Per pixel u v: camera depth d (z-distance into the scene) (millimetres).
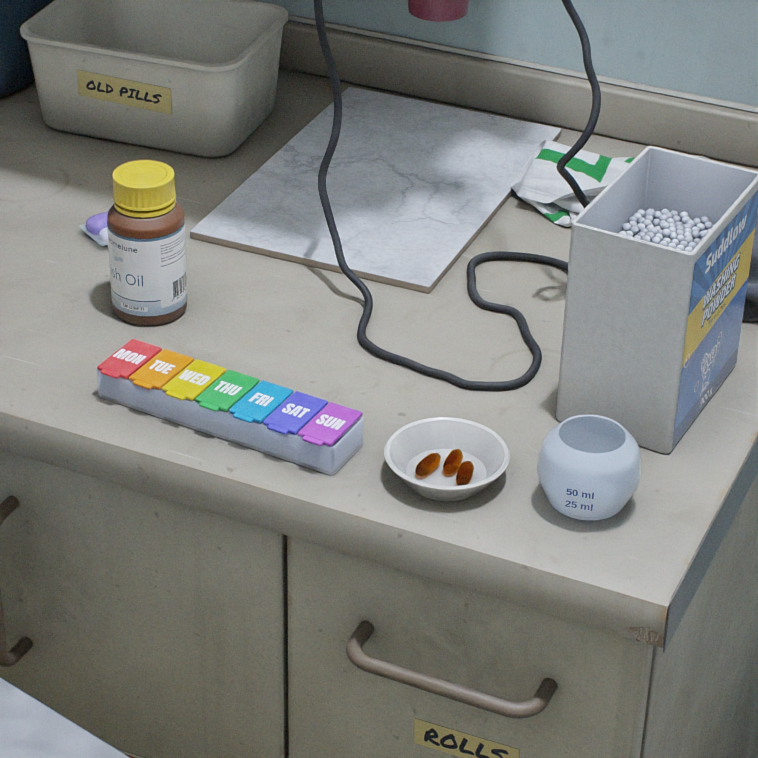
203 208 1556
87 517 1351
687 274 1205
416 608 1261
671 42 1628
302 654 1327
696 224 1326
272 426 1252
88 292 1441
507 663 1251
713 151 1642
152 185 1349
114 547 1354
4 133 1664
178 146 1629
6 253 1488
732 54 1610
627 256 1219
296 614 1310
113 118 1635
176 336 1391
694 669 1369
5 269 1467
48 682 1457
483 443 1263
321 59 1762
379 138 1654
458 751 1308
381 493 1236
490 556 1190
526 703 1221
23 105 1712
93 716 1454
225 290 1447
